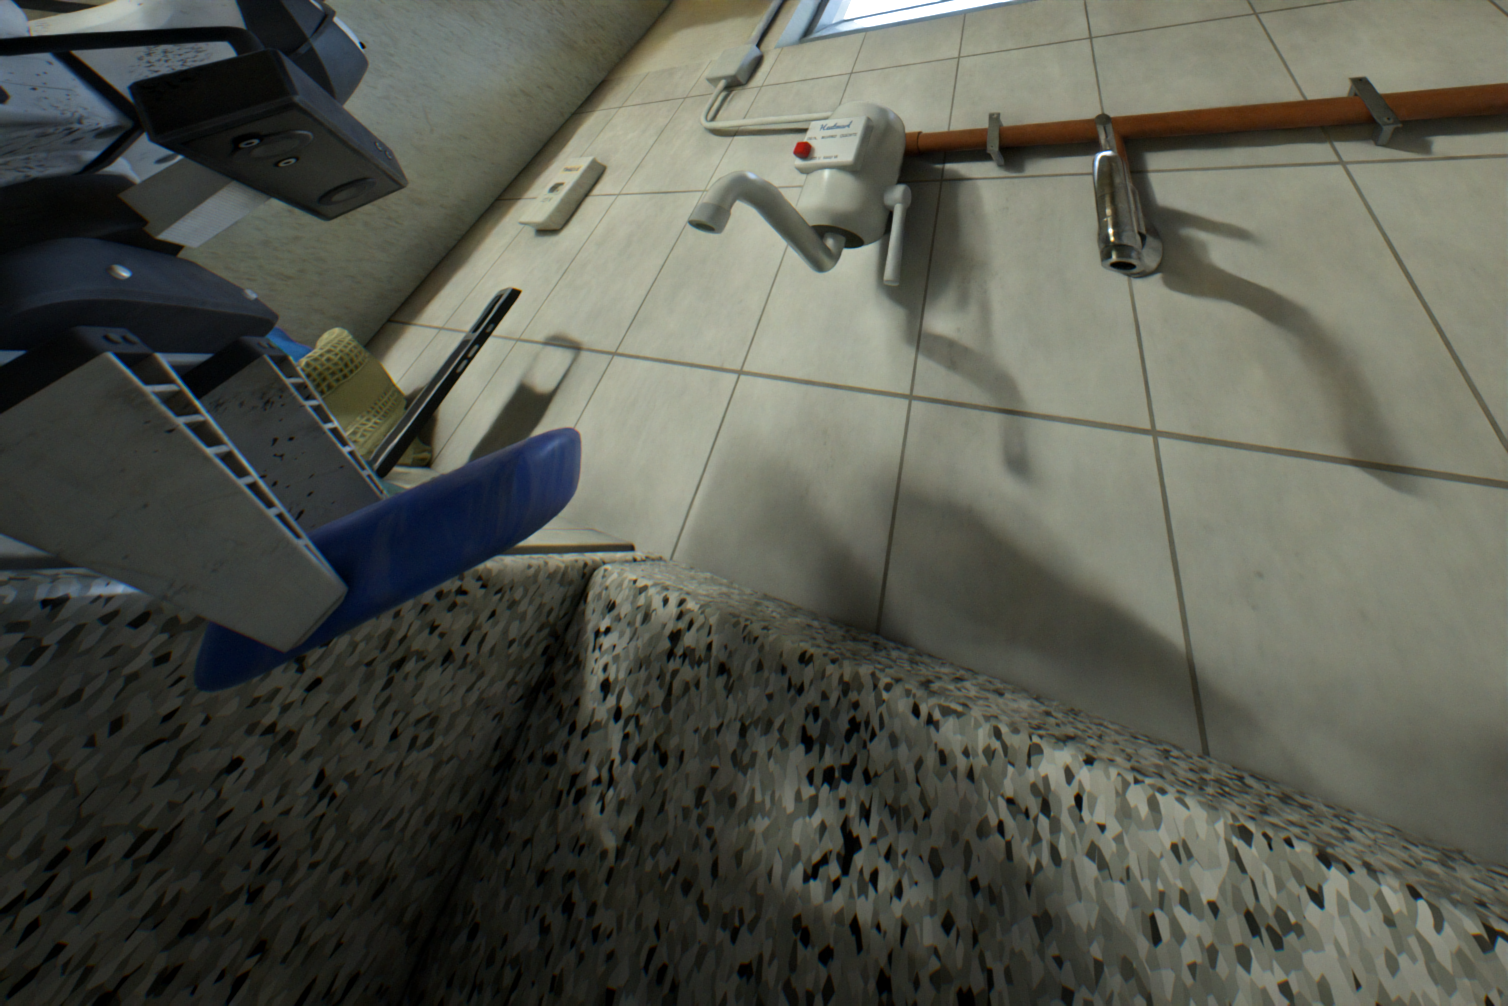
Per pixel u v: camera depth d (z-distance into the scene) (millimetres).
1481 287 311
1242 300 352
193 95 152
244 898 188
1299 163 408
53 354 122
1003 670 268
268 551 127
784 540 347
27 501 112
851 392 405
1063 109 543
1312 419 296
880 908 188
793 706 236
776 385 432
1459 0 464
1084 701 251
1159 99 506
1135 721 241
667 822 223
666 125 837
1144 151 469
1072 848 183
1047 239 440
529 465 161
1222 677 241
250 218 620
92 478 118
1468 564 239
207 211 172
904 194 427
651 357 502
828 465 372
